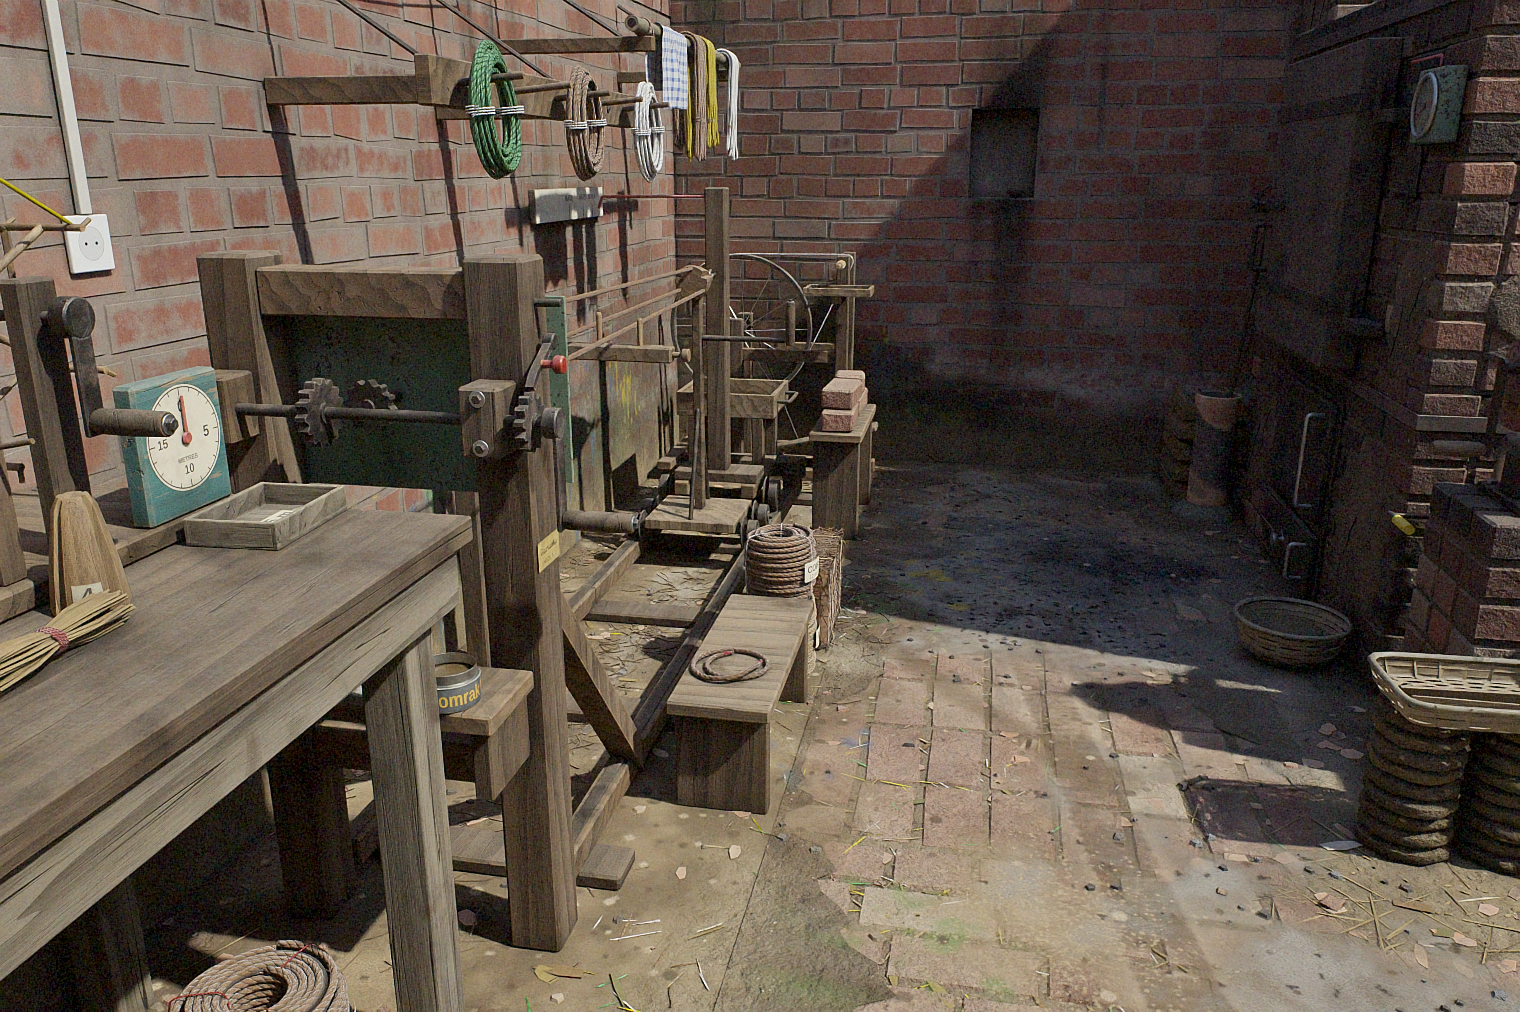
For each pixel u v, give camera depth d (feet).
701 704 7.216
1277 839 7.210
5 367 5.176
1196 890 6.678
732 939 6.260
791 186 15.724
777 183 15.750
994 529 13.323
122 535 4.269
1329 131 10.063
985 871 6.858
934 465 16.213
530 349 5.245
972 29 14.706
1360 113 9.364
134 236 5.921
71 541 3.679
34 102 5.244
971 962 6.082
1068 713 8.865
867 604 11.037
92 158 5.605
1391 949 6.192
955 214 15.395
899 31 14.893
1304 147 10.831
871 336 16.092
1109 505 14.356
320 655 3.824
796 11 15.067
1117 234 15.059
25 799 2.664
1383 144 9.394
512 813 5.932
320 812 6.210
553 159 11.541
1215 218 14.768
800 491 14.587
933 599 11.192
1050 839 7.197
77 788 2.749
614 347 8.642
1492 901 6.579
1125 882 6.752
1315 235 10.308
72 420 3.998
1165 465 15.098
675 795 7.690
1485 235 8.050
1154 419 15.641
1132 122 14.645
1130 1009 5.751
